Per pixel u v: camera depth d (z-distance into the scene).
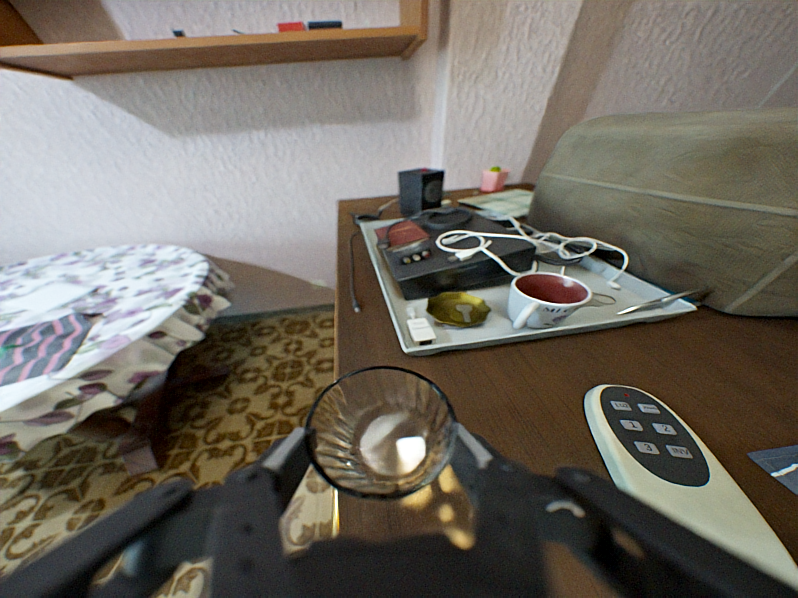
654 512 0.056
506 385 0.260
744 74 0.936
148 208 1.044
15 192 0.938
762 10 0.803
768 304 0.286
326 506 0.823
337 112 0.871
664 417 0.207
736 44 0.863
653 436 0.195
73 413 0.521
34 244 1.102
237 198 1.057
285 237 1.234
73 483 0.927
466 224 0.422
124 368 0.576
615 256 0.426
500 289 0.386
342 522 0.178
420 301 0.373
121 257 1.026
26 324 0.667
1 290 0.844
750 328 0.304
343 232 0.680
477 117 0.848
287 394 1.186
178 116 0.826
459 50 0.713
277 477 0.080
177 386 1.195
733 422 0.217
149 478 0.925
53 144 0.842
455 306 0.354
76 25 0.657
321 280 1.483
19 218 1.011
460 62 0.733
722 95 0.982
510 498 0.056
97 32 0.670
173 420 1.112
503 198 0.825
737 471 0.188
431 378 0.273
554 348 0.298
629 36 0.811
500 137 0.906
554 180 0.482
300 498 0.845
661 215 0.323
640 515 0.055
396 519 0.177
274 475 0.080
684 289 0.343
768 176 0.241
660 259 0.355
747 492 0.178
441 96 0.815
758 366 0.260
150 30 0.679
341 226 0.723
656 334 0.306
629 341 0.299
